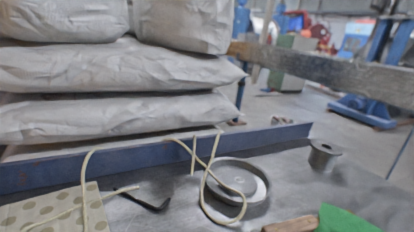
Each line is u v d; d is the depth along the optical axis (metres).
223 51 0.692
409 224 0.429
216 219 0.376
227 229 0.367
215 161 0.517
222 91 4.427
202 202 0.406
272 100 4.253
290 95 4.808
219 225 0.372
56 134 0.531
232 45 2.691
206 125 0.835
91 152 0.414
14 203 0.362
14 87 0.479
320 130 3.098
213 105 0.743
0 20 0.441
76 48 0.537
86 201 0.384
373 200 0.484
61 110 0.535
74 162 0.412
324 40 10.589
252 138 0.623
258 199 0.438
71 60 0.508
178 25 0.622
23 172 0.377
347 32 9.369
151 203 0.399
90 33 0.538
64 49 0.520
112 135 0.615
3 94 1.304
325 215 0.416
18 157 0.552
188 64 0.646
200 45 0.643
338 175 0.560
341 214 0.424
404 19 3.044
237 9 6.742
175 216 0.379
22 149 0.568
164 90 0.683
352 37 9.190
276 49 2.086
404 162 2.496
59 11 0.484
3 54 0.454
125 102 0.618
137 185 0.438
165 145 0.493
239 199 0.432
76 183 0.423
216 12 0.626
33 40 0.482
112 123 0.587
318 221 0.380
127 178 0.453
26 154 0.559
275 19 7.697
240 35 5.866
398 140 3.103
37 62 0.479
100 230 0.335
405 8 9.598
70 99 0.569
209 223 0.374
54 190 0.400
